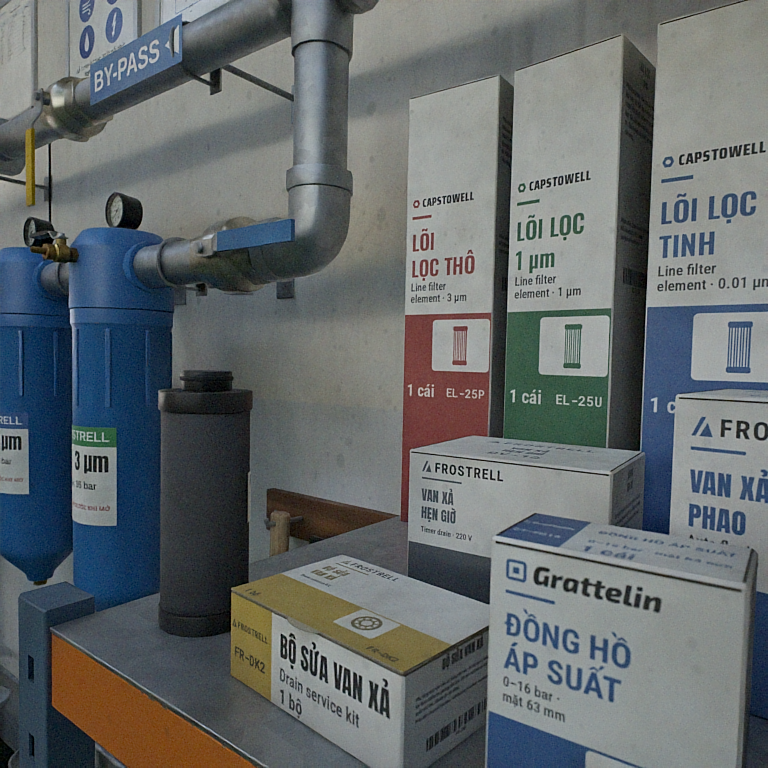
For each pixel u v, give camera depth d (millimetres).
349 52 668
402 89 854
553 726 203
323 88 648
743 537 289
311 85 649
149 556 924
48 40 1511
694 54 444
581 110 495
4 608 1775
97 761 1452
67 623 371
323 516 948
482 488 384
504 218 565
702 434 300
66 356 1109
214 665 325
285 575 332
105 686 327
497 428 574
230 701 291
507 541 210
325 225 655
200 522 354
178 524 355
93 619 377
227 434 358
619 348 496
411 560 414
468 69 789
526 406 535
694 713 179
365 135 897
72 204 1457
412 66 843
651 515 470
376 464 900
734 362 434
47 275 1039
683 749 181
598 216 488
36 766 377
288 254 674
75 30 1413
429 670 244
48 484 1094
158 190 1232
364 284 906
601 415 490
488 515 382
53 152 1510
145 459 912
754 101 423
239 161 1074
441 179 580
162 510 364
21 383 1065
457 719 260
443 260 581
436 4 816
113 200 943
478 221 559
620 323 495
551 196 515
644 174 518
